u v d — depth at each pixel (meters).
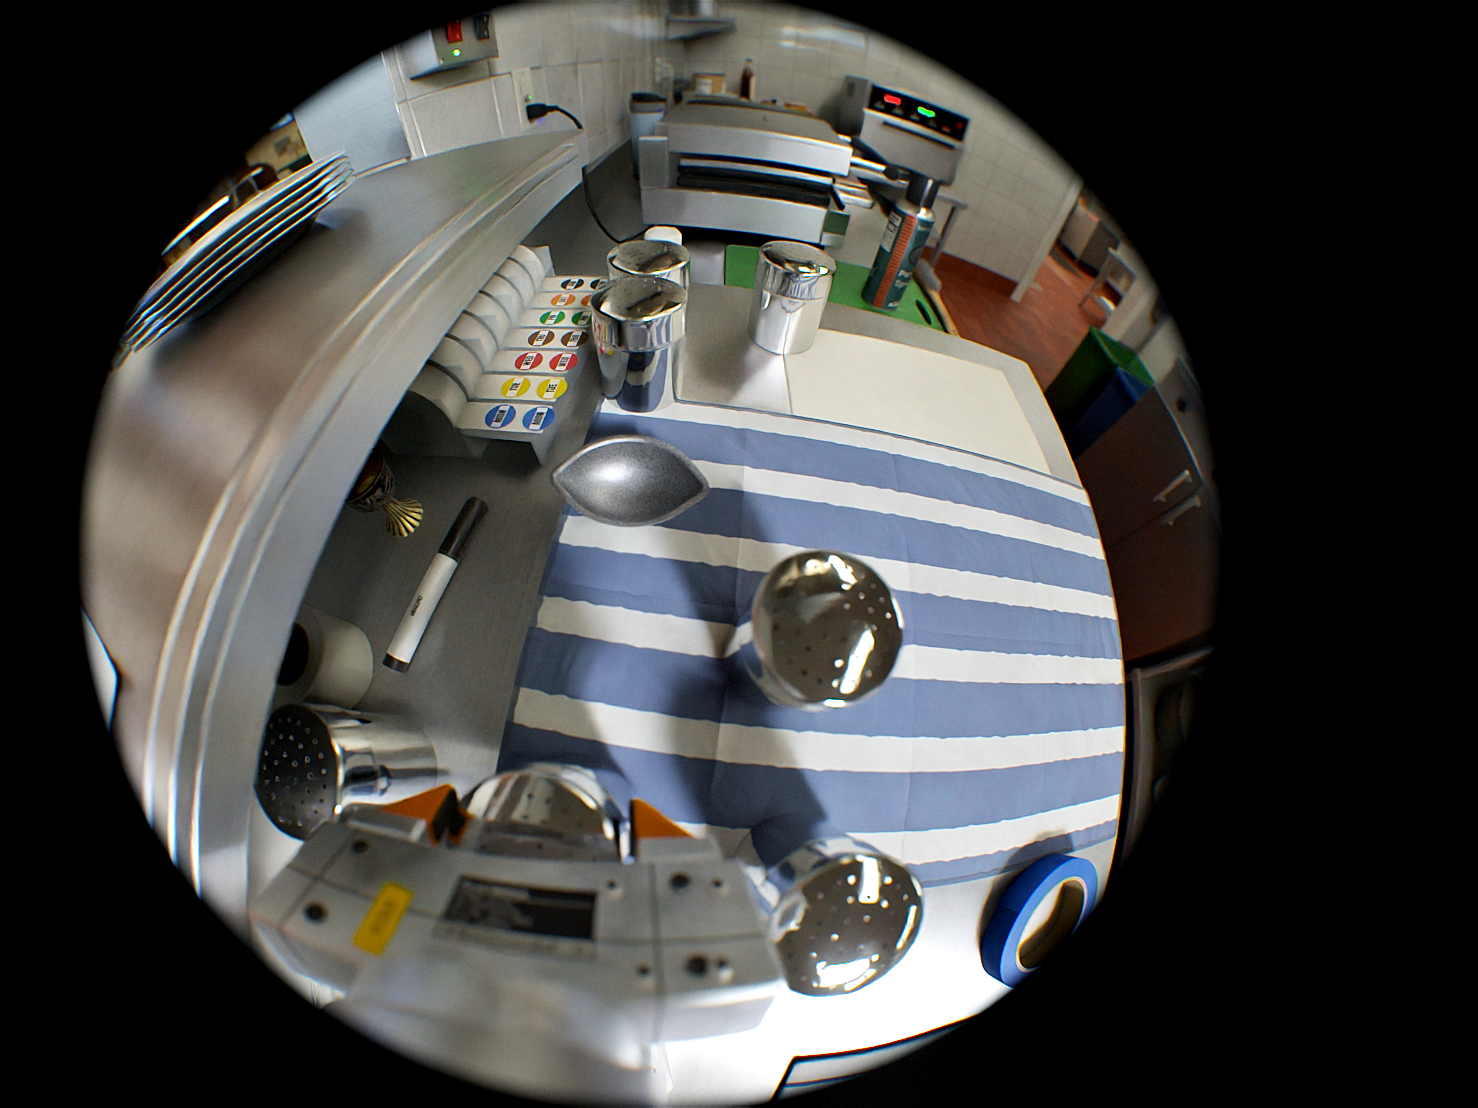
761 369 0.350
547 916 0.078
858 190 0.811
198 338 0.143
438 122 0.269
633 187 0.806
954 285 2.090
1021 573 0.259
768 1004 0.058
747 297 0.403
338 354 0.109
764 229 0.610
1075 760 0.191
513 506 0.293
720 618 0.254
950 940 0.151
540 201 0.203
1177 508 0.627
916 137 1.071
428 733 0.225
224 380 0.112
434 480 0.306
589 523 0.284
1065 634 0.234
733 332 0.374
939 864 0.177
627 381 0.293
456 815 0.128
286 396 0.101
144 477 0.093
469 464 0.311
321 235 0.180
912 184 0.350
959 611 0.249
